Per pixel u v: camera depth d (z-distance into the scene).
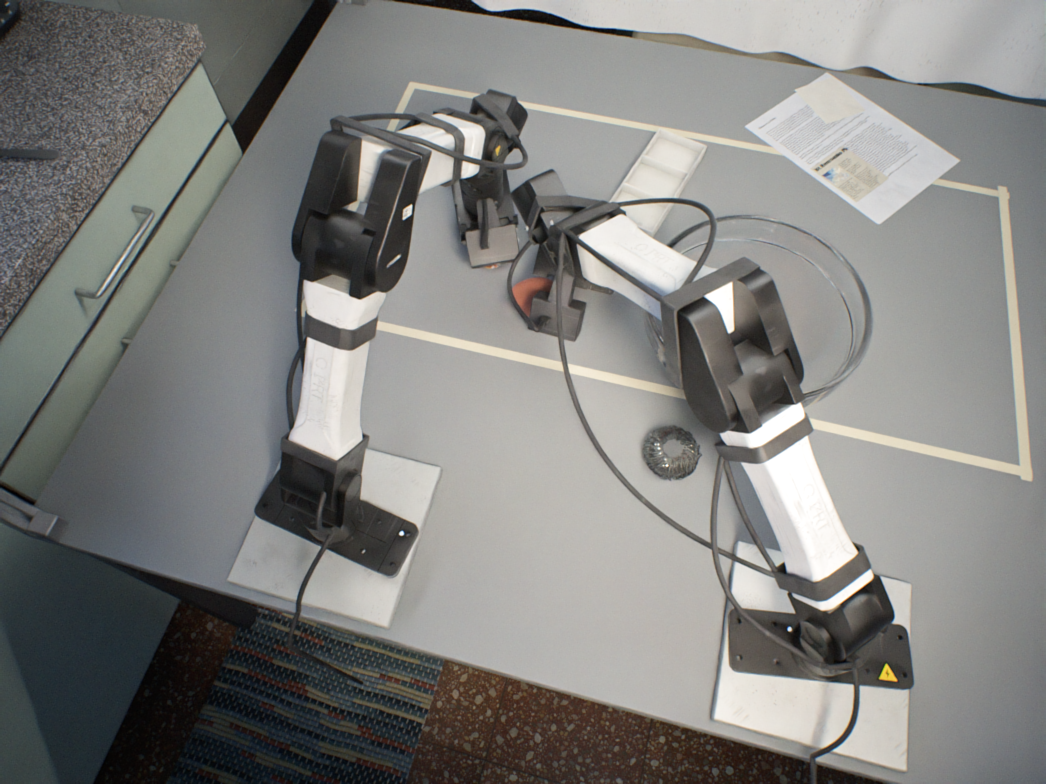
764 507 0.694
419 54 1.303
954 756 0.759
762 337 0.632
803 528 0.657
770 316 0.623
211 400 0.978
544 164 1.169
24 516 0.871
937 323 1.013
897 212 1.109
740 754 1.409
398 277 0.679
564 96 1.243
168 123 1.106
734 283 0.629
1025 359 0.984
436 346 1.011
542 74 1.271
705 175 1.152
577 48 1.302
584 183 1.148
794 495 0.651
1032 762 0.754
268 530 0.875
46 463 1.024
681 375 0.664
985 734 0.768
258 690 1.473
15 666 1.054
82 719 1.240
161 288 1.184
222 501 0.910
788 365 0.638
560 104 1.234
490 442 0.941
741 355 0.641
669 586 0.850
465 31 1.331
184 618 1.552
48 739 1.163
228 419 0.964
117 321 1.100
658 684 0.800
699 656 0.812
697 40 1.442
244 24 1.946
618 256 0.709
